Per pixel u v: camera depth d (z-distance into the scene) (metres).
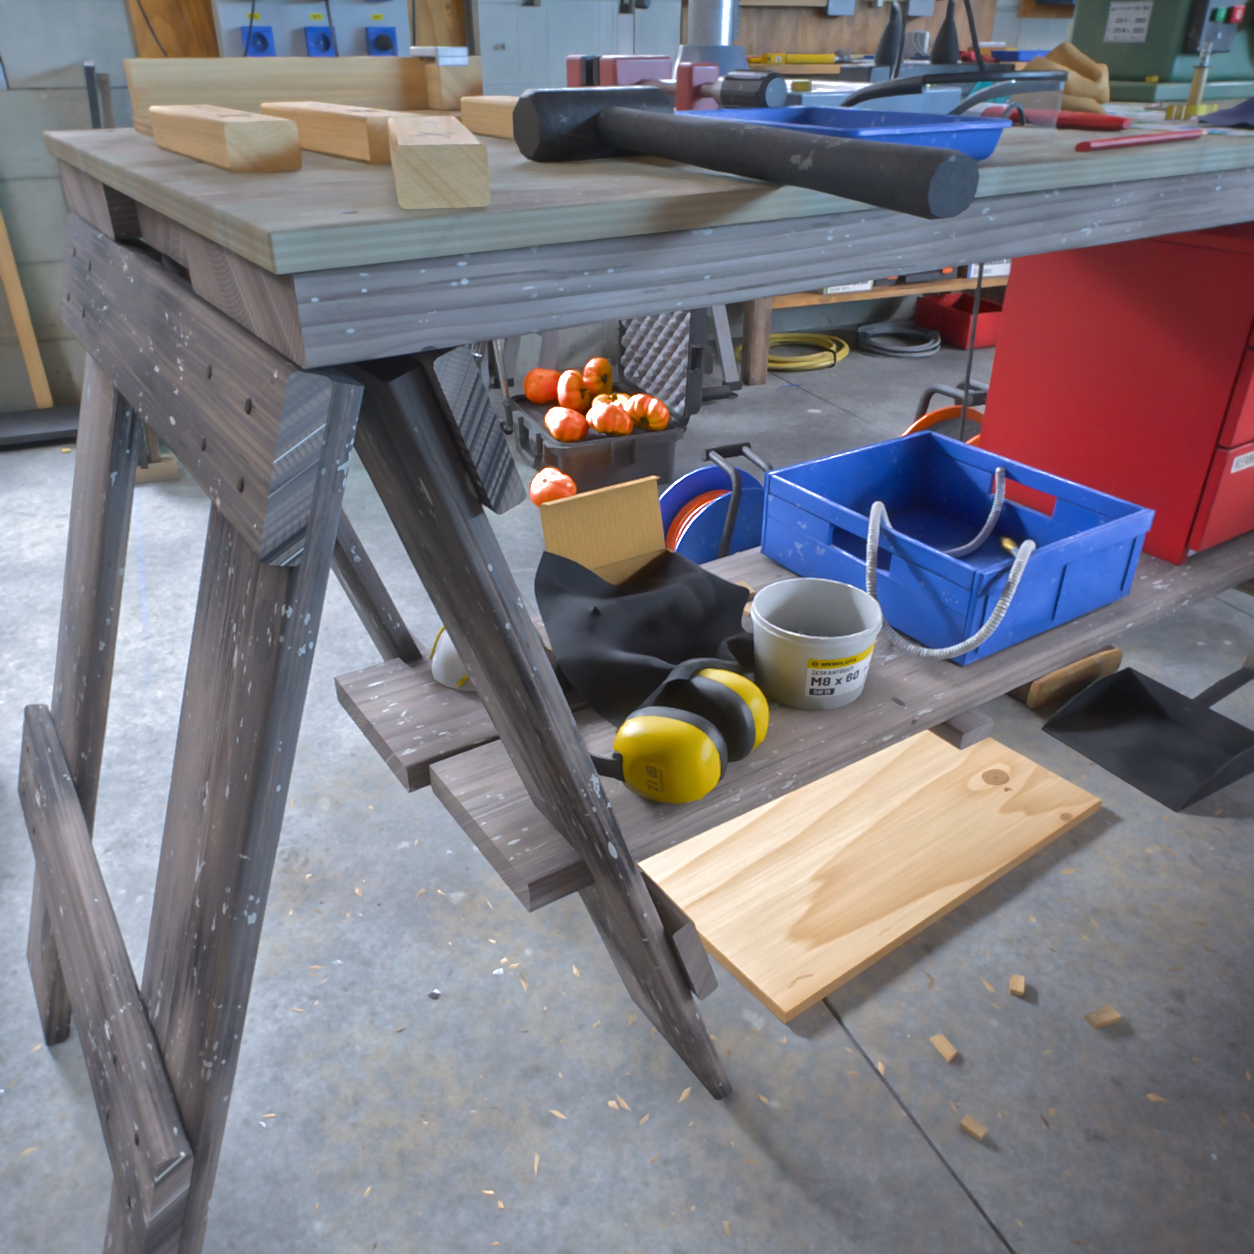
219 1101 0.667
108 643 0.948
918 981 1.166
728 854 1.321
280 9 2.521
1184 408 1.285
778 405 2.991
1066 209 0.733
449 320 0.510
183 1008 0.687
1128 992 1.153
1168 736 1.573
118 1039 0.735
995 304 3.606
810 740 1.014
